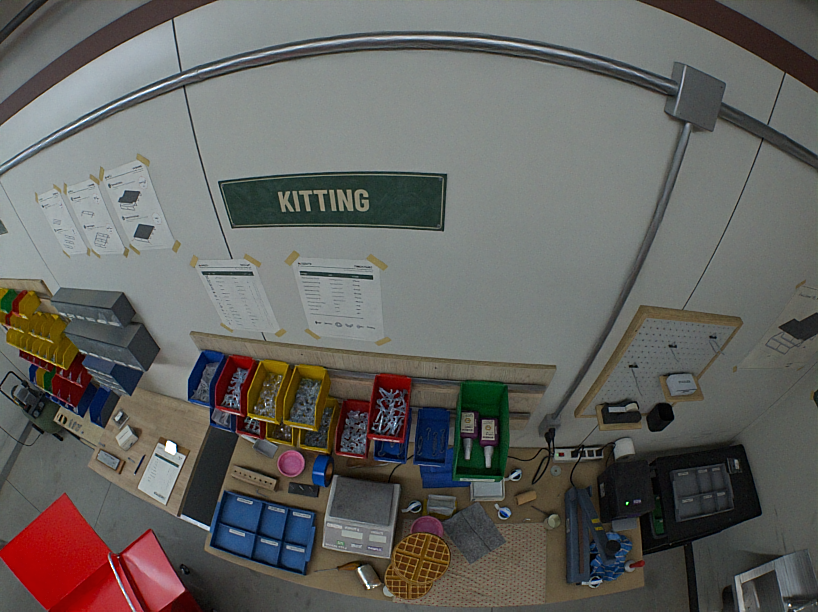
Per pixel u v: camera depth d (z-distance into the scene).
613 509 1.032
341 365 1.047
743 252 0.587
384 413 1.011
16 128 0.464
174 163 0.613
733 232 0.559
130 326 1.068
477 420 1.028
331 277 0.822
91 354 1.123
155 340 1.160
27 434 1.898
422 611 1.499
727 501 1.067
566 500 1.170
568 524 1.087
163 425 1.419
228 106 0.524
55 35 0.322
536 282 0.766
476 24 0.402
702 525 1.025
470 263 0.752
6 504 1.348
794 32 0.219
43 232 0.777
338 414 1.204
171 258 0.827
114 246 0.806
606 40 0.374
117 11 0.330
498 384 1.007
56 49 0.347
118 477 1.165
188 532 1.715
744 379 0.948
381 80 0.491
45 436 1.962
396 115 0.537
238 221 0.722
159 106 0.507
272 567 1.001
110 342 1.006
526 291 0.789
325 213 0.694
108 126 0.522
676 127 0.446
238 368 1.111
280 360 1.073
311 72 0.481
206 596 1.411
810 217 0.450
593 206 0.609
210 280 0.872
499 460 0.954
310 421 0.986
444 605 0.926
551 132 0.520
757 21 0.241
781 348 0.793
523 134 0.533
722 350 0.805
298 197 0.670
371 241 0.739
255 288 0.876
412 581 0.813
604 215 0.617
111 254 0.835
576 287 0.760
